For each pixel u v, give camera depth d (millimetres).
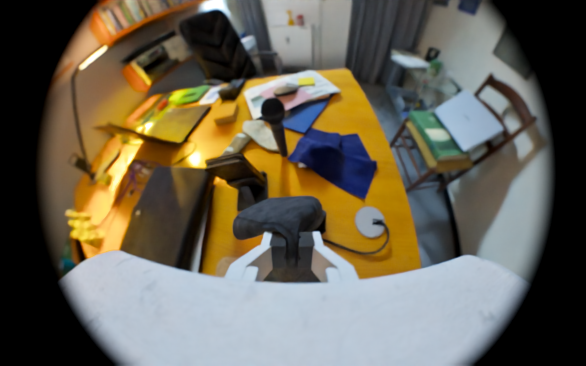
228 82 1176
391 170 365
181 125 570
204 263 293
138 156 538
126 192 434
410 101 1172
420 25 1031
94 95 550
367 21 1250
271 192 372
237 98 642
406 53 974
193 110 622
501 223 455
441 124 735
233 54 1130
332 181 368
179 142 508
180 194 316
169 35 712
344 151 412
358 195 339
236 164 234
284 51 2011
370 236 288
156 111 744
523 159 352
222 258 295
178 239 259
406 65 868
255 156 439
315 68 2201
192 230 282
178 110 656
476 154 688
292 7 1501
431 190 1021
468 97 585
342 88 591
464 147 589
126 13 411
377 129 446
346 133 449
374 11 1165
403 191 331
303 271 111
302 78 619
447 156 630
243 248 307
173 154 500
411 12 978
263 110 275
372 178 358
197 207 302
